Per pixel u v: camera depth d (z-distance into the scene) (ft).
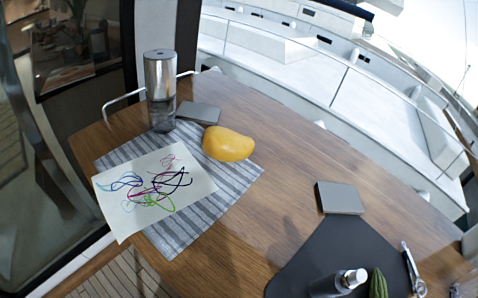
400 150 6.712
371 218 1.221
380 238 1.097
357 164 1.932
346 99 8.872
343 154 2.004
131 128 1.432
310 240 1.046
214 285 0.804
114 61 2.195
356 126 7.024
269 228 1.076
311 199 1.270
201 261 0.879
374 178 1.826
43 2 9.269
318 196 1.281
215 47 10.588
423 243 1.085
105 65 2.117
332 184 1.348
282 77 8.960
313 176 1.424
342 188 1.336
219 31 11.882
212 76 2.712
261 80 8.846
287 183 1.335
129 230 0.899
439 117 8.229
